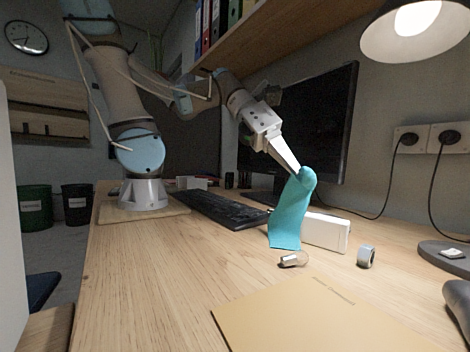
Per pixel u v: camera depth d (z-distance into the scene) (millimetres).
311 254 319
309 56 815
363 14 638
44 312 200
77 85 2225
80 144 2329
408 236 429
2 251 136
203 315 184
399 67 573
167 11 2190
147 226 402
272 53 898
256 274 255
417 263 308
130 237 345
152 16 2283
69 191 2082
